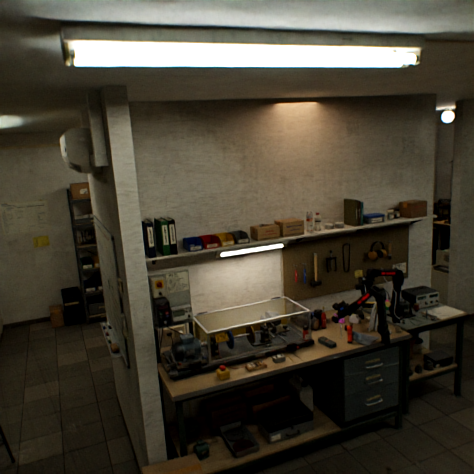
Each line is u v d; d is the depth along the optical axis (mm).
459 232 5493
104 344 5781
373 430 3752
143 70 1981
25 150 6225
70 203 6122
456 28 1560
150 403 2777
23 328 6503
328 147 3859
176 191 3426
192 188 3469
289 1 1140
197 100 3366
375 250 4211
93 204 3896
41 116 3874
